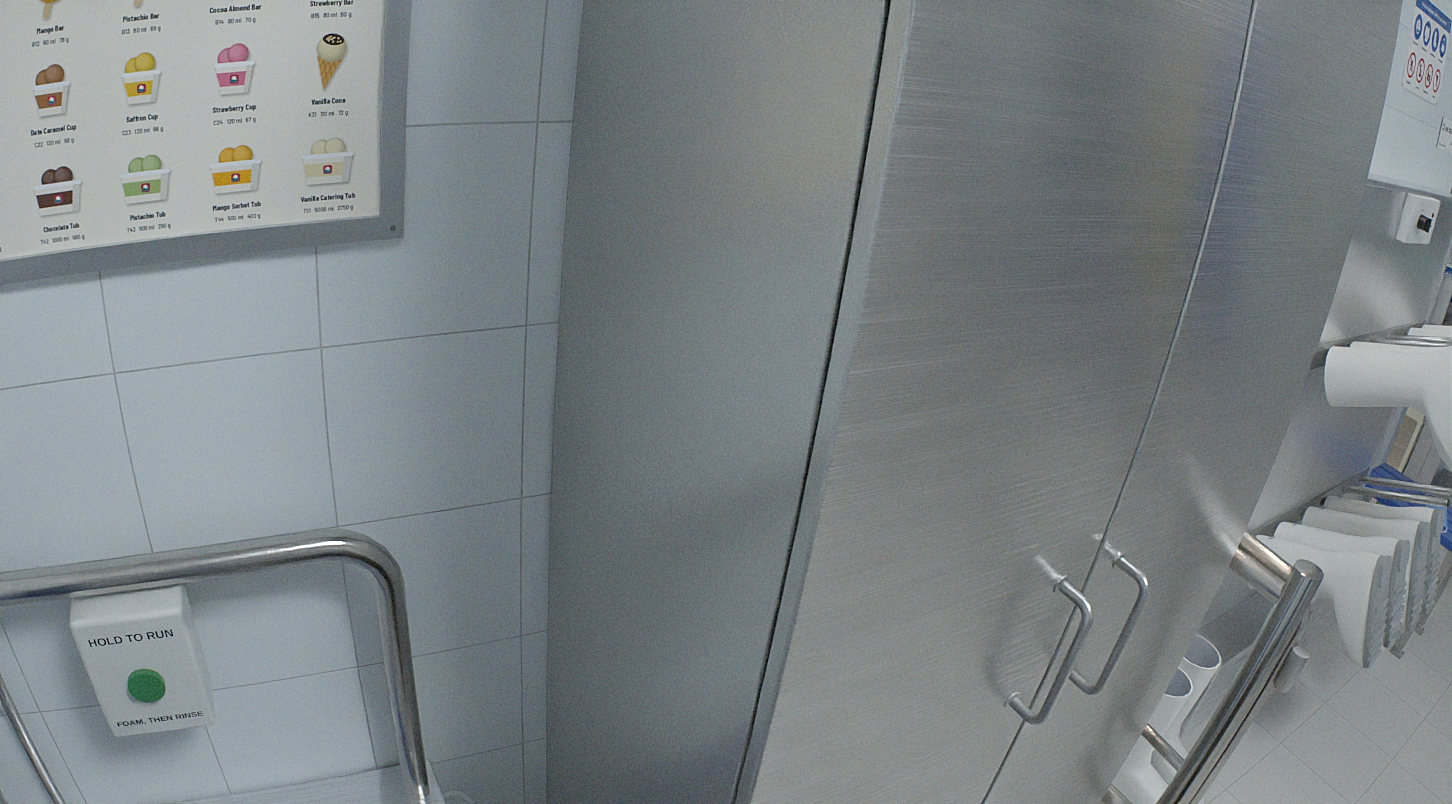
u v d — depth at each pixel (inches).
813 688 24.71
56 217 24.39
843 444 20.65
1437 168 73.87
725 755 27.01
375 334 32.22
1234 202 24.36
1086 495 27.08
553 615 40.93
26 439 26.91
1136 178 21.53
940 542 24.26
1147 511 29.90
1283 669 37.85
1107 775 42.91
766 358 22.33
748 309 22.79
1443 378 55.29
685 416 26.56
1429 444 130.77
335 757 40.23
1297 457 74.12
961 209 19.12
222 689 35.53
